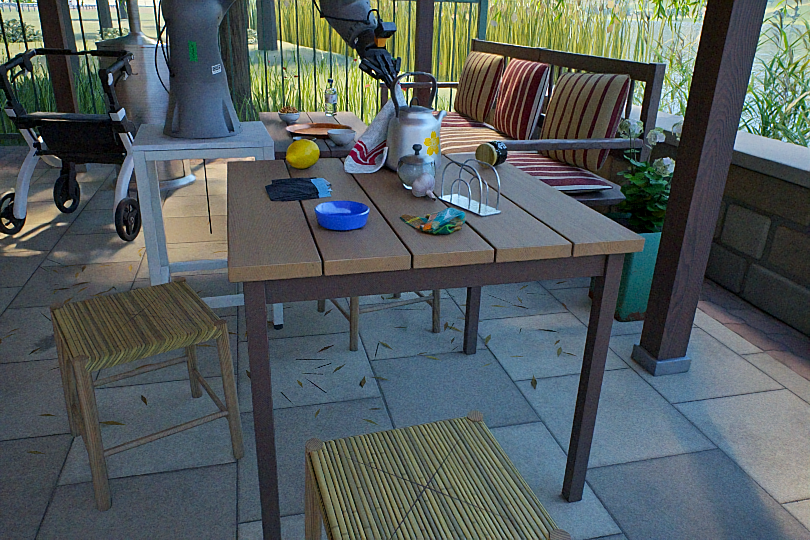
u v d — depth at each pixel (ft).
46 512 4.380
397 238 3.637
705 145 5.410
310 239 3.581
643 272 7.136
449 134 11.059
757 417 5.661
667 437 5.354
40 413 5.431
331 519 2.833
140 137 6.156
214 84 6.147
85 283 7.972
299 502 4.534
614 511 4.535
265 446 3.721
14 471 4.753
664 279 6.045
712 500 4.665
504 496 2.995
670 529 4.389
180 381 5.952
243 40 18.849
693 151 5.529
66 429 5.237
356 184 4.742
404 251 3.442
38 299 7.508
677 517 4.496
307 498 3.406
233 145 6.063
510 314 7.474
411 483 3.061
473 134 11.048
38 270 8.317
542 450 5.150
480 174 5.144
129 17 11.384
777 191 7.382
